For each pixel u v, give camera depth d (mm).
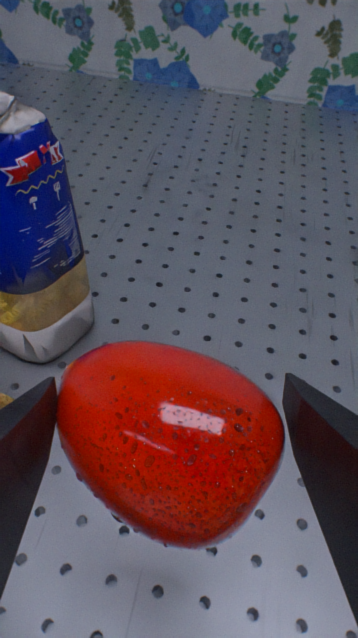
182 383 110
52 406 120
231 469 103
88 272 403
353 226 477
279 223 473
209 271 414
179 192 501
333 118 661
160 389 109
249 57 658
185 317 373
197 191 505
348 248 451
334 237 462
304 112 670
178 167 538
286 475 286
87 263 411
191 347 352
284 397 125
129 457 105
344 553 94
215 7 622
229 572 246
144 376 112
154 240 440
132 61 693
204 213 476
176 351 121
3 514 93
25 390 316
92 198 483
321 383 336
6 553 96
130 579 241
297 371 342
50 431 118
